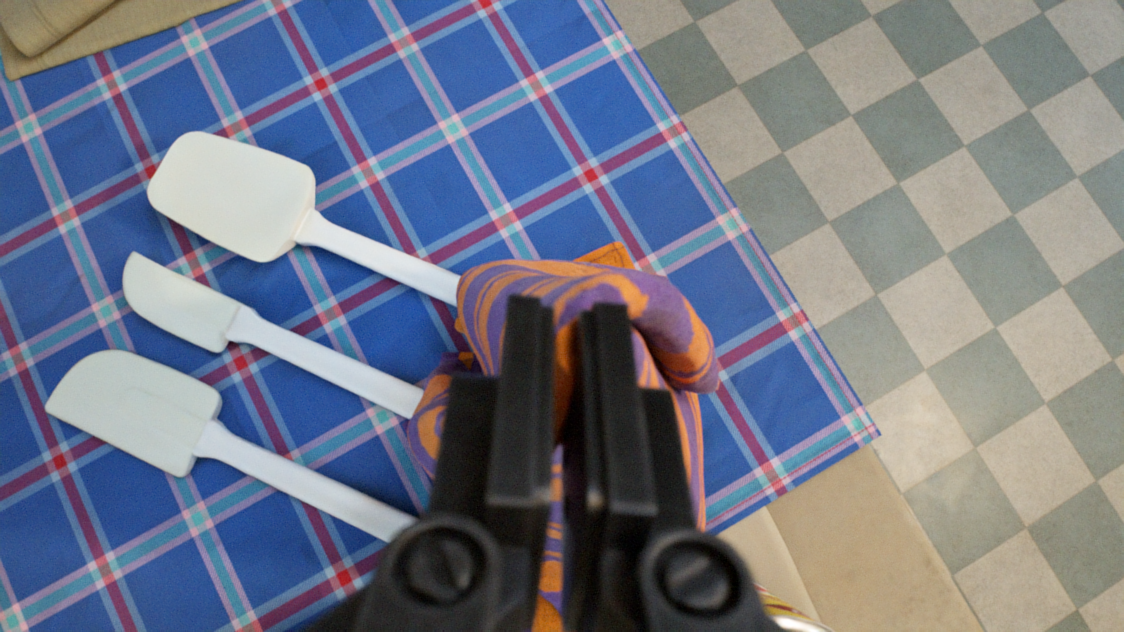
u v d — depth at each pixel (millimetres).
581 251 385
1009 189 1325
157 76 405
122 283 382
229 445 357
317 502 353
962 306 1283
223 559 355
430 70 405
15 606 351
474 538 70
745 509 360
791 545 358
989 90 1363
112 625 349
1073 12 1397
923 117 1352
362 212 390
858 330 1275
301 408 370
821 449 366
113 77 405
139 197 391
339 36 410
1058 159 1337
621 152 396
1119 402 1250
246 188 378
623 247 384
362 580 354
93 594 352
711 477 363
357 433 367
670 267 384
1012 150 1340
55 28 395
